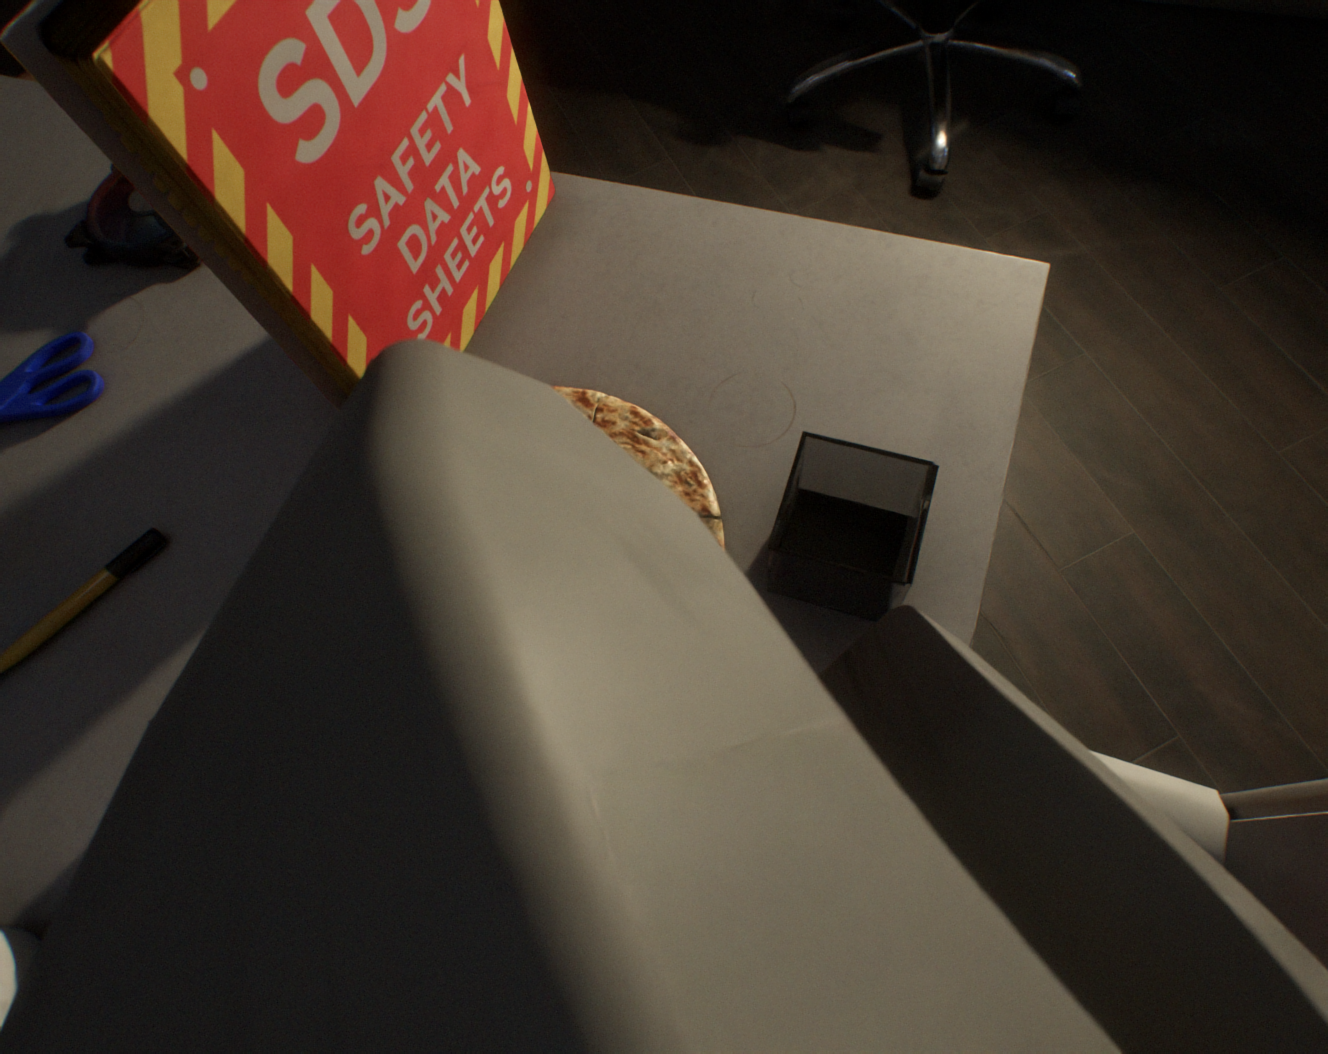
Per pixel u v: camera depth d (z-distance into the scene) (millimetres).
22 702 536
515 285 633
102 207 697
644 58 1914
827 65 1658
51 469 613
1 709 536
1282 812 155
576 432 65
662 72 1886
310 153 411
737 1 1962
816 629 495
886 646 107
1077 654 1242
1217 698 1192
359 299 481
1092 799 76
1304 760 1146
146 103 324
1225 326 1444
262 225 397
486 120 545
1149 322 1465
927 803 88
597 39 1963
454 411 51
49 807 504
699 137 1785
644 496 59
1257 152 1595
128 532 581
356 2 408
